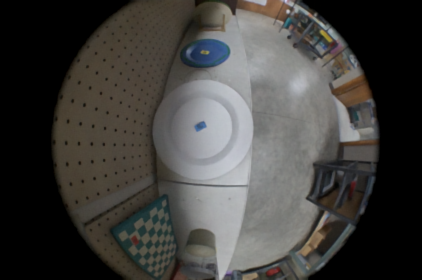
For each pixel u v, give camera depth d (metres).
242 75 0.271
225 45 0.253
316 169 0.753
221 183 0.260
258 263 0.692
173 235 0.240
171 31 0.181
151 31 0.105
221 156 0.238
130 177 0.153
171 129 0.248
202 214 0.256
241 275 0.545
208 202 0.258
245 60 0.275
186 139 0.247
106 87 0.075
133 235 0.092
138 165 0.184
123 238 0.065
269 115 0.772
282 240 0.716
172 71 0.272
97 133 0.076
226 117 0.249
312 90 0.789
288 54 0.809
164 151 0.232
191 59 0.256
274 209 0.741
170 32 0.180
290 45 0.823
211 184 0.261
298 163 0.757
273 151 0.761
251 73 0.787
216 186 0.261
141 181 0.196
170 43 0.214
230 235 0.252
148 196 0.207
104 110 0.084
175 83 0.270
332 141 0.765
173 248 0.212
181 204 0.257
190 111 0.249
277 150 0.762
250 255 0.709
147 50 0.135
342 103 0.773
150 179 0.238
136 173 0.174
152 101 0.224
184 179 0.260
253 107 0.774
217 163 0.233
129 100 0.140
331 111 0.782
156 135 0.233
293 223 0.728
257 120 0.770
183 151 0.246
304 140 0.765
